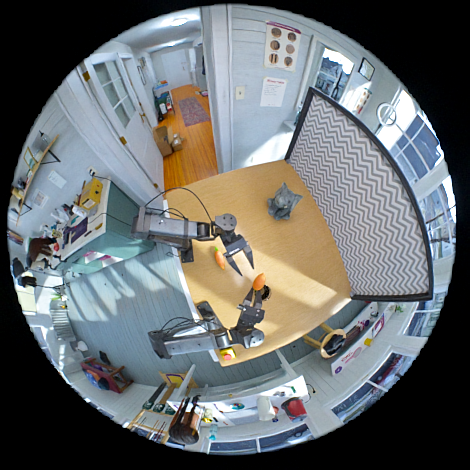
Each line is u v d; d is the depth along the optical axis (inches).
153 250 60.28
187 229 18.45
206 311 26.19
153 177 56.66
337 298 25.91
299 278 28.25
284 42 9.00
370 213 17.58
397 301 10.03
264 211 33.47
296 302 26.51
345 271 27.99
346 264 27.62
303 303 26.32
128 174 36.56
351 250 25.14
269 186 35.81
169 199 35.03
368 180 15.77
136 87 50.63
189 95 124.95
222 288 28.04
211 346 13.55
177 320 50.15
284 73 20.09
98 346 37.82
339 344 24.79
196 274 29.00
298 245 30.68
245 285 28.19
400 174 8.16
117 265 57.43
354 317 45.85
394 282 12.23
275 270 29.04
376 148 11.14
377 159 11.98
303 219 32.73
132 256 54.62
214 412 14.45
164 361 41.87
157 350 11.71
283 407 13.56
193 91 131.81
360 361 17.78
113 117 22.38
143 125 48.83
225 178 36.73
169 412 12.96
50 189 16.37
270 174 37.16
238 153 50.65
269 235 31.56
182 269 29.33
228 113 31.64
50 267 20.73
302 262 29.38
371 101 21.07
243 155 52.85
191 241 30.93
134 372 35.81
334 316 47.92
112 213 32.71
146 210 15.51
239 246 16.47
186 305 52.58
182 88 145.74
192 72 118.31
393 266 12.86
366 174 15.72
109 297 51.30
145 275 56.38
